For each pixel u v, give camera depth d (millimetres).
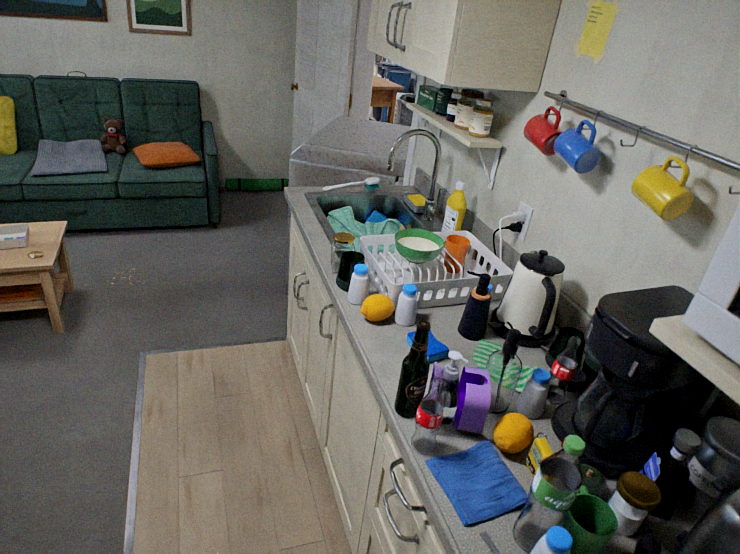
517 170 1636
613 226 1271
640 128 1098
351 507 1625
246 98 4190
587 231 1358
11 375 2264
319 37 3440
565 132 1257
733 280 578
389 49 1758
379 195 2217
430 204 1991
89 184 3270
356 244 2021
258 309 2936
